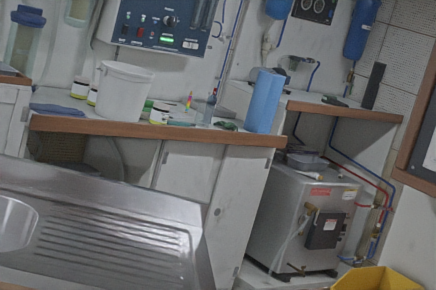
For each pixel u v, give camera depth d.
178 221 1.955
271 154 3.571
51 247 1.608
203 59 3.665
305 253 3.847
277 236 3.775
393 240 1.636
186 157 3.145
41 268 1.485
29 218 1.799
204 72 3.696
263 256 3.835
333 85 4.314
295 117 4.206
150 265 1.655
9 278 1.456
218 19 3.641
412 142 1.496
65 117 2.675
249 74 3.758
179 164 3.134
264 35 3.860
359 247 4.267
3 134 2.491
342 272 4.136
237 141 3.237
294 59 3.947
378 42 4.251
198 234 1.908
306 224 3.774
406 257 1.611
